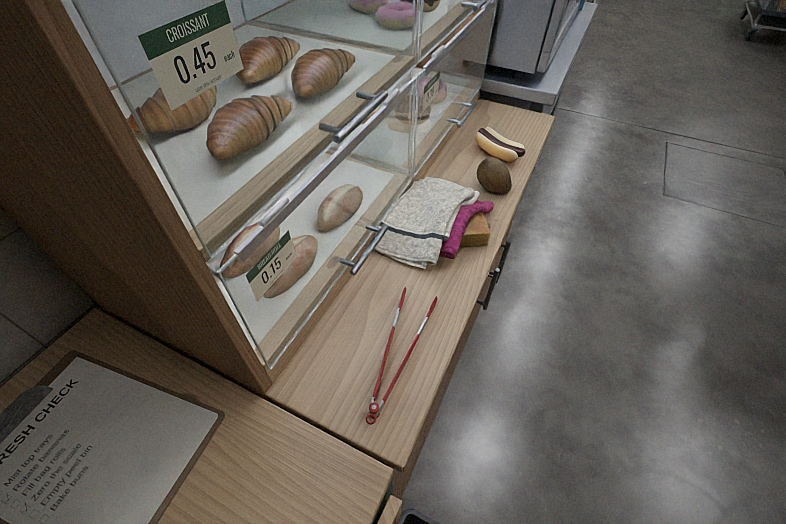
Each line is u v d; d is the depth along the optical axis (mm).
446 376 1127
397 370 660
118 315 725
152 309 575
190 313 498
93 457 565
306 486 547
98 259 517
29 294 636
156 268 434
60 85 259
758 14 3728
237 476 555
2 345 626
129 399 620
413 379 650
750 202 2173
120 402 617
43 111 296
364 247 806
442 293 765
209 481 550
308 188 521
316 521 520
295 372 657
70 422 596
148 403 616
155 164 490
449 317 729
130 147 297
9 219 577
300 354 678
